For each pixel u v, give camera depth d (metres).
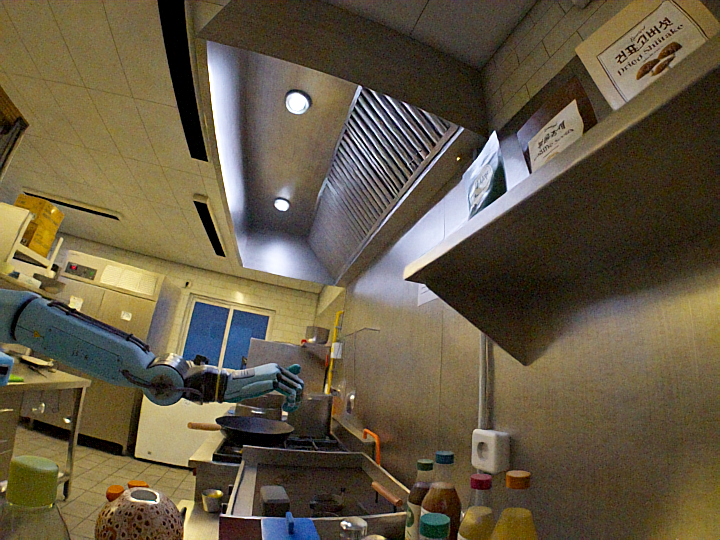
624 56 0.279
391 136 1.093
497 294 0.577
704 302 0.285
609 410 0.366
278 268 2.225
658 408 0.302
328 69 0.684
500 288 0.547
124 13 0.698
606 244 0.357
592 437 0.375
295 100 1.124
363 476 0.936
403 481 0.844
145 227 2.427
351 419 1.498
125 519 0.242
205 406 2.452
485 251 0.400
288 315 3.826
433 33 0.893
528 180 0.283
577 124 0.369
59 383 1.053
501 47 0.905
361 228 1.603
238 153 1.307
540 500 0.411
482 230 0.347
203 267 3.458
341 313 2.243
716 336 0.262
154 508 0.282
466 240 0.374
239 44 0.593
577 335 0.458
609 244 0.356
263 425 1.270
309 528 0.402
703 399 0.255
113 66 0.890
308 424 1.491
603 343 0.409
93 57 0.824
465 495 0.579
